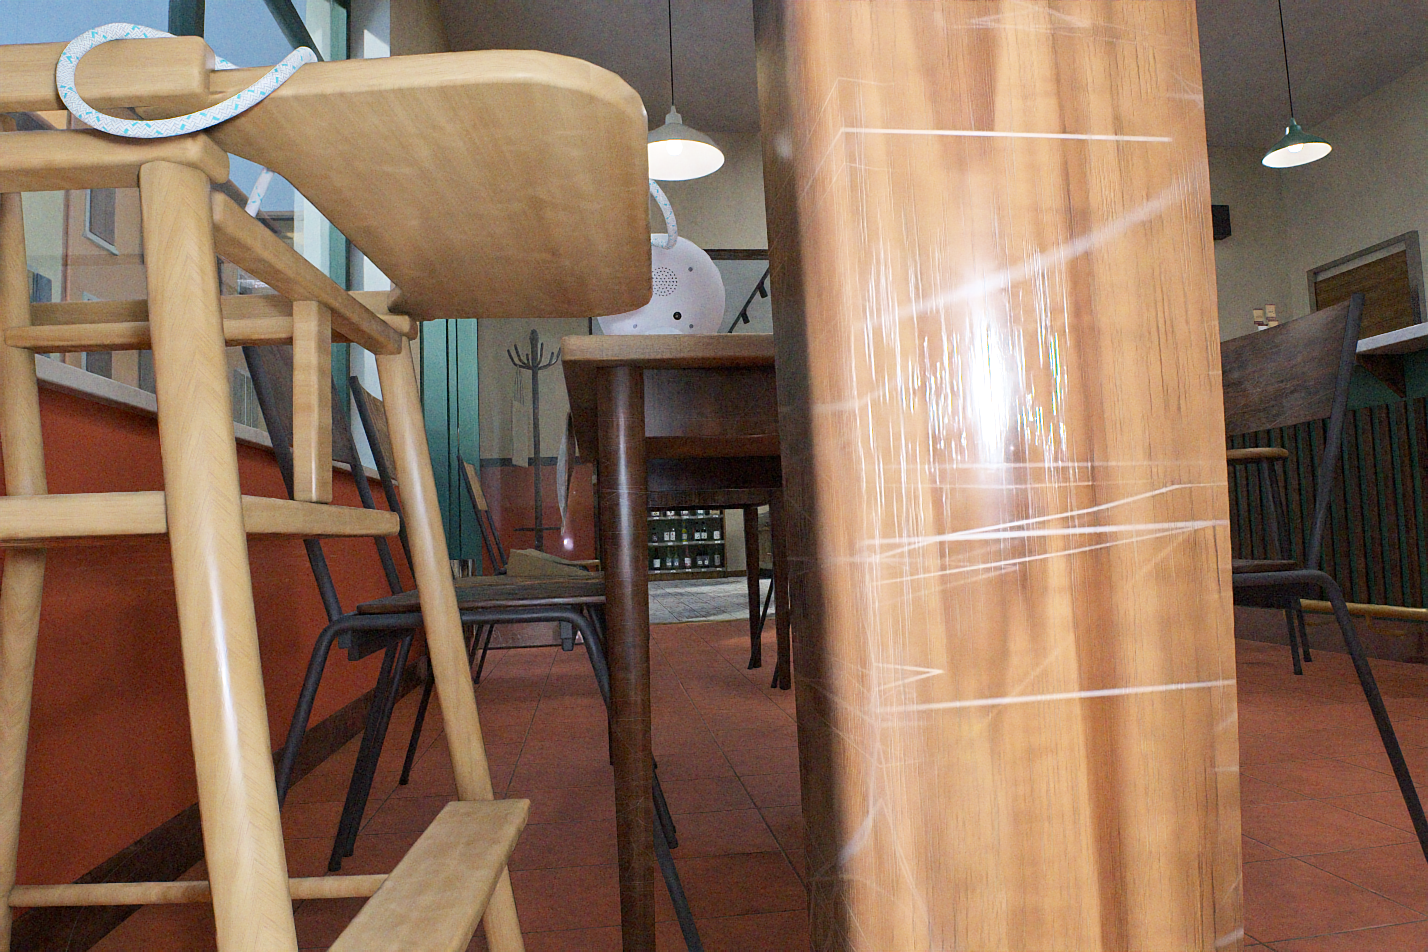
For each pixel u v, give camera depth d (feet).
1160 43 0.401
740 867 4.799
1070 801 0.376
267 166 1.530
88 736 4.084
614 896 4.460
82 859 3.980
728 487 7.382
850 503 0.394
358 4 10.995
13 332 2.409
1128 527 0.386
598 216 1.844
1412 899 3.923
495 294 2.385
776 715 8.902
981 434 0.380
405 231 1.881
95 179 1.374
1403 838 4.680
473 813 2.357
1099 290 0.390
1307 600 11.037
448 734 2.511
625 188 1.703
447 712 2.502
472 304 2.473
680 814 5.783
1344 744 6.704
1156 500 0.388
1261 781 5.886
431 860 2.004
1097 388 0.388
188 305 1.303
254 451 6.301
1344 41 16.686
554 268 2.181
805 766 0.505
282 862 1.236
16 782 2.444
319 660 3.552
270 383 3.827
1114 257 0.392
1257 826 5.023
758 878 4.631
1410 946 3.491
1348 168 19.523
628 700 3.361
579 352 3.289
